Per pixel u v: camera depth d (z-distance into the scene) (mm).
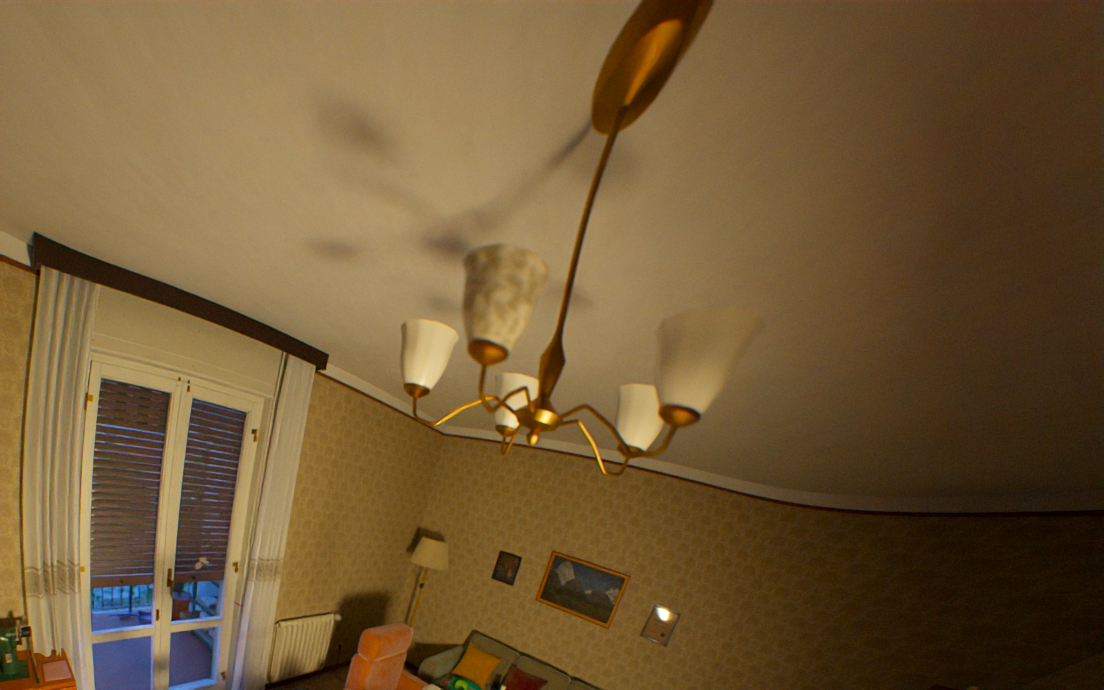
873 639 1825
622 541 2893
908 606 1749
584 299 1041
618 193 639
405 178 744
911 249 668
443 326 684
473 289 439
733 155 557
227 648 3118
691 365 402
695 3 438
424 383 751
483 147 619
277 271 1369
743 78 492
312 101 599
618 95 486
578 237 555
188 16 536
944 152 559
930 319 795
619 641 2982
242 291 1609
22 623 1859
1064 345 863
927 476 1492
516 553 3576
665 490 2601
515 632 3659
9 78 694
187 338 1896
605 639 3066
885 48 479
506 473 3550
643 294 904
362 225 974
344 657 4242
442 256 1053
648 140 553
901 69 493
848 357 909
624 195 640
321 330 1992
